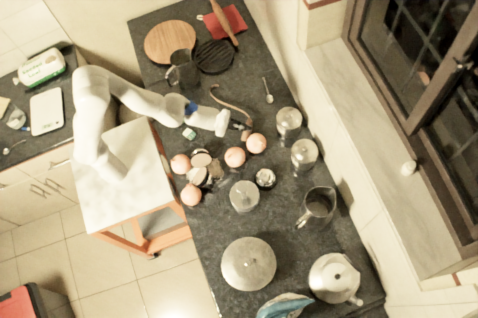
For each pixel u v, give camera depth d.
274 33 1.592
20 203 2.138
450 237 1.019
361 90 1.219
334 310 1.353
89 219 1.548
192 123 1.284
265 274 1.360
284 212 1.511
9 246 2.453
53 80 1.868
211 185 1.581
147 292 2.268
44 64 1.782
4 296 1.823
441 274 0.903
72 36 1.909
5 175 1.821
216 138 1.657
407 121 1.077
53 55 1.786
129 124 1.695
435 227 1.035
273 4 1.432
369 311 1.426
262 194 1.547
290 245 1.461
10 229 2.401
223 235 1.500
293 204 1.520
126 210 1.548
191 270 2.297
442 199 1.028
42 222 2.499
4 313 1.794
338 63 1.265
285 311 1.126
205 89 1.753
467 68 0.764
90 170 1.630
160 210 2.123
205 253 1.480
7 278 2.368
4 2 1.549
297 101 1.657
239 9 1.913
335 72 1.253
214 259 1.468
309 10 1.123
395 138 1.148
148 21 1.944
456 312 0.814
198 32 1.881
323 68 1.263
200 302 2.220
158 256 2.346
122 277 2.315
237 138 1.648
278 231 1.486
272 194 1.543
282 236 1.477
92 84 0.944
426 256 1.008
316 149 1.495
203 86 1.760
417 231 1.037
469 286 0.723
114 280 2.311
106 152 1.421
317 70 1.262
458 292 0.779
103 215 1.549
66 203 2.363
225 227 1.511
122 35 2.044
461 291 0.764
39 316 1.818
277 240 1.473
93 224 1.538
